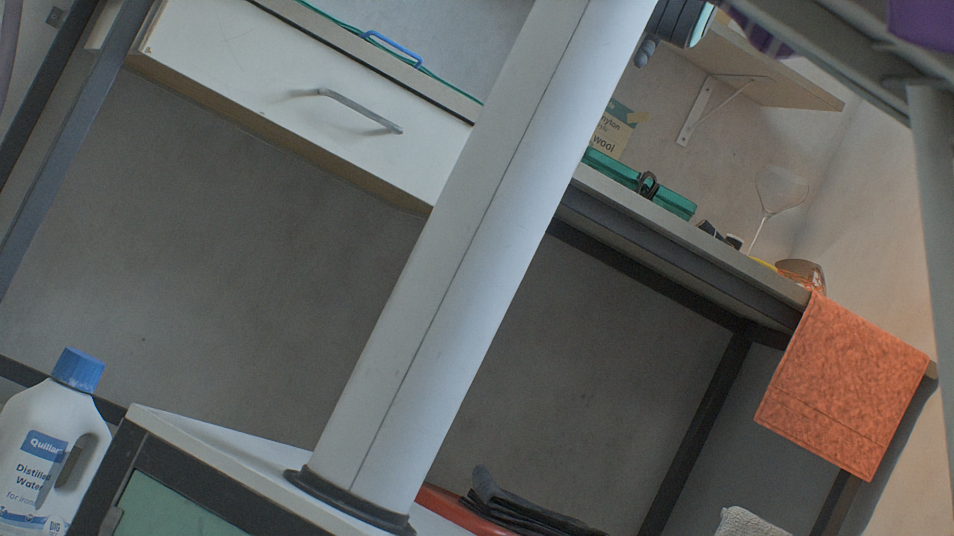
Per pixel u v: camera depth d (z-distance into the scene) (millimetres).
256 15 2112
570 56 1730
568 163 1750
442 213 1739
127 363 2661
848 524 2640
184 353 2695
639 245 2400
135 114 2617
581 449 3004
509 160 1722
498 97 1750
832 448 2522
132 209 2634
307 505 1640
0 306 2571
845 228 3008
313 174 2744
